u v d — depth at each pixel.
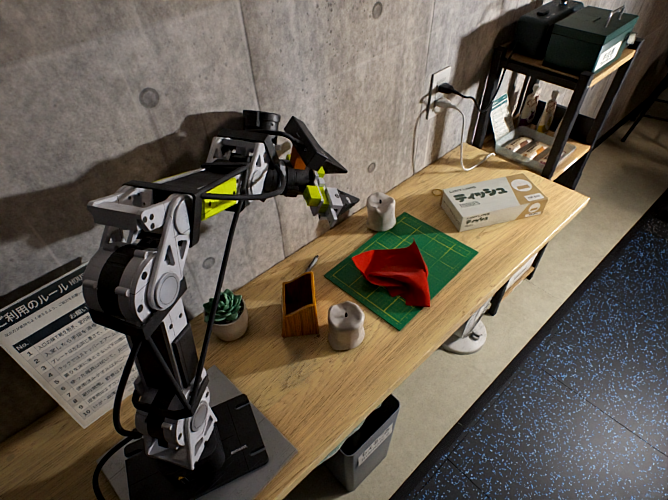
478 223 1.057
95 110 0.572
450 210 1.083
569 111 1.096
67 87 0.537
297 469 0.696
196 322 0.903
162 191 0.527
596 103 2.082
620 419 1.430
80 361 0.690
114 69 0.562
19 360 0.630
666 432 1.398
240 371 0.821
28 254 0.611
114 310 0.448
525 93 1.440
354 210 1.123
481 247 1.024
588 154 1.398
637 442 1.379
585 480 1.308
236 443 0.707
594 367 1.560
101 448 0.732
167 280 0.465
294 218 0.971
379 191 1.159
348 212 1.109
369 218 1.060
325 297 0.937
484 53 1.157
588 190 2.248
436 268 0.979
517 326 1.690
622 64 1.146
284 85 0.759
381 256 0.998
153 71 0.596
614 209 2.139
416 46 0.950
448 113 1.192
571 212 1.098
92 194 0.627
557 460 1.349
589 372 1.547
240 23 0.645
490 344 1.639
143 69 0.586
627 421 1.425
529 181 1.111
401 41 0.908
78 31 0.515
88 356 0.697
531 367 1.568
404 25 0.889
